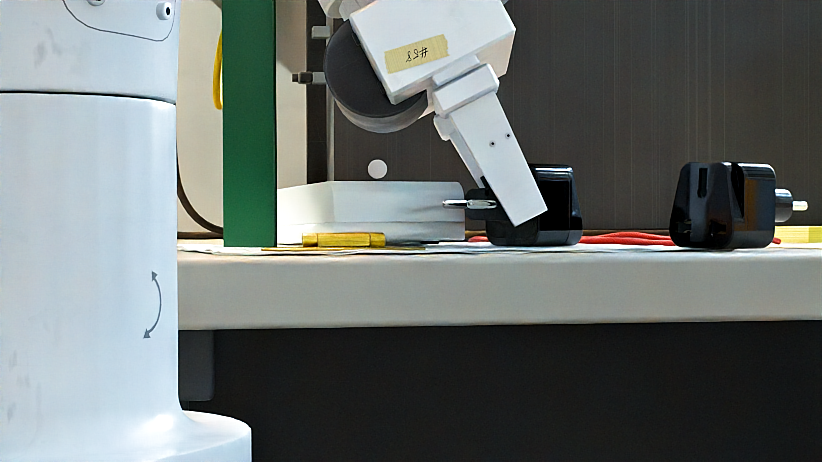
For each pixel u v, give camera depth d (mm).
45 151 402
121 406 413
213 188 1306
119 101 413
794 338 1275
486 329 1228
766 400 1271
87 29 406
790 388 1275
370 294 569
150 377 422
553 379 1238
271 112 682
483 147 656
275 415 1198
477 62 648
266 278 562
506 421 1231
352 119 708
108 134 410
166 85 431
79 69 405
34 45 401
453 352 1223
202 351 608
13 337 401
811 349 1278
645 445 1252
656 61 1036
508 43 666
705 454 1261
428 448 1220
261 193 685
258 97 686
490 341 1229
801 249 707
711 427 1262
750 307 596
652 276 589
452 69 648
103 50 409
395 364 1215
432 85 672
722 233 651
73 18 404
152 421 421
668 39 1038
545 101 1022
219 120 1306
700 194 658
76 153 405
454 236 724
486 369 1228
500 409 1230
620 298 587
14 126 401
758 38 1049
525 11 1020
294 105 1318
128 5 414
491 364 1229
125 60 414
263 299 562
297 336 1201
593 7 1028
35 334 401
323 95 1168
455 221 724
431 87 677
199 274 558
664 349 1255
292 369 1200
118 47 412
